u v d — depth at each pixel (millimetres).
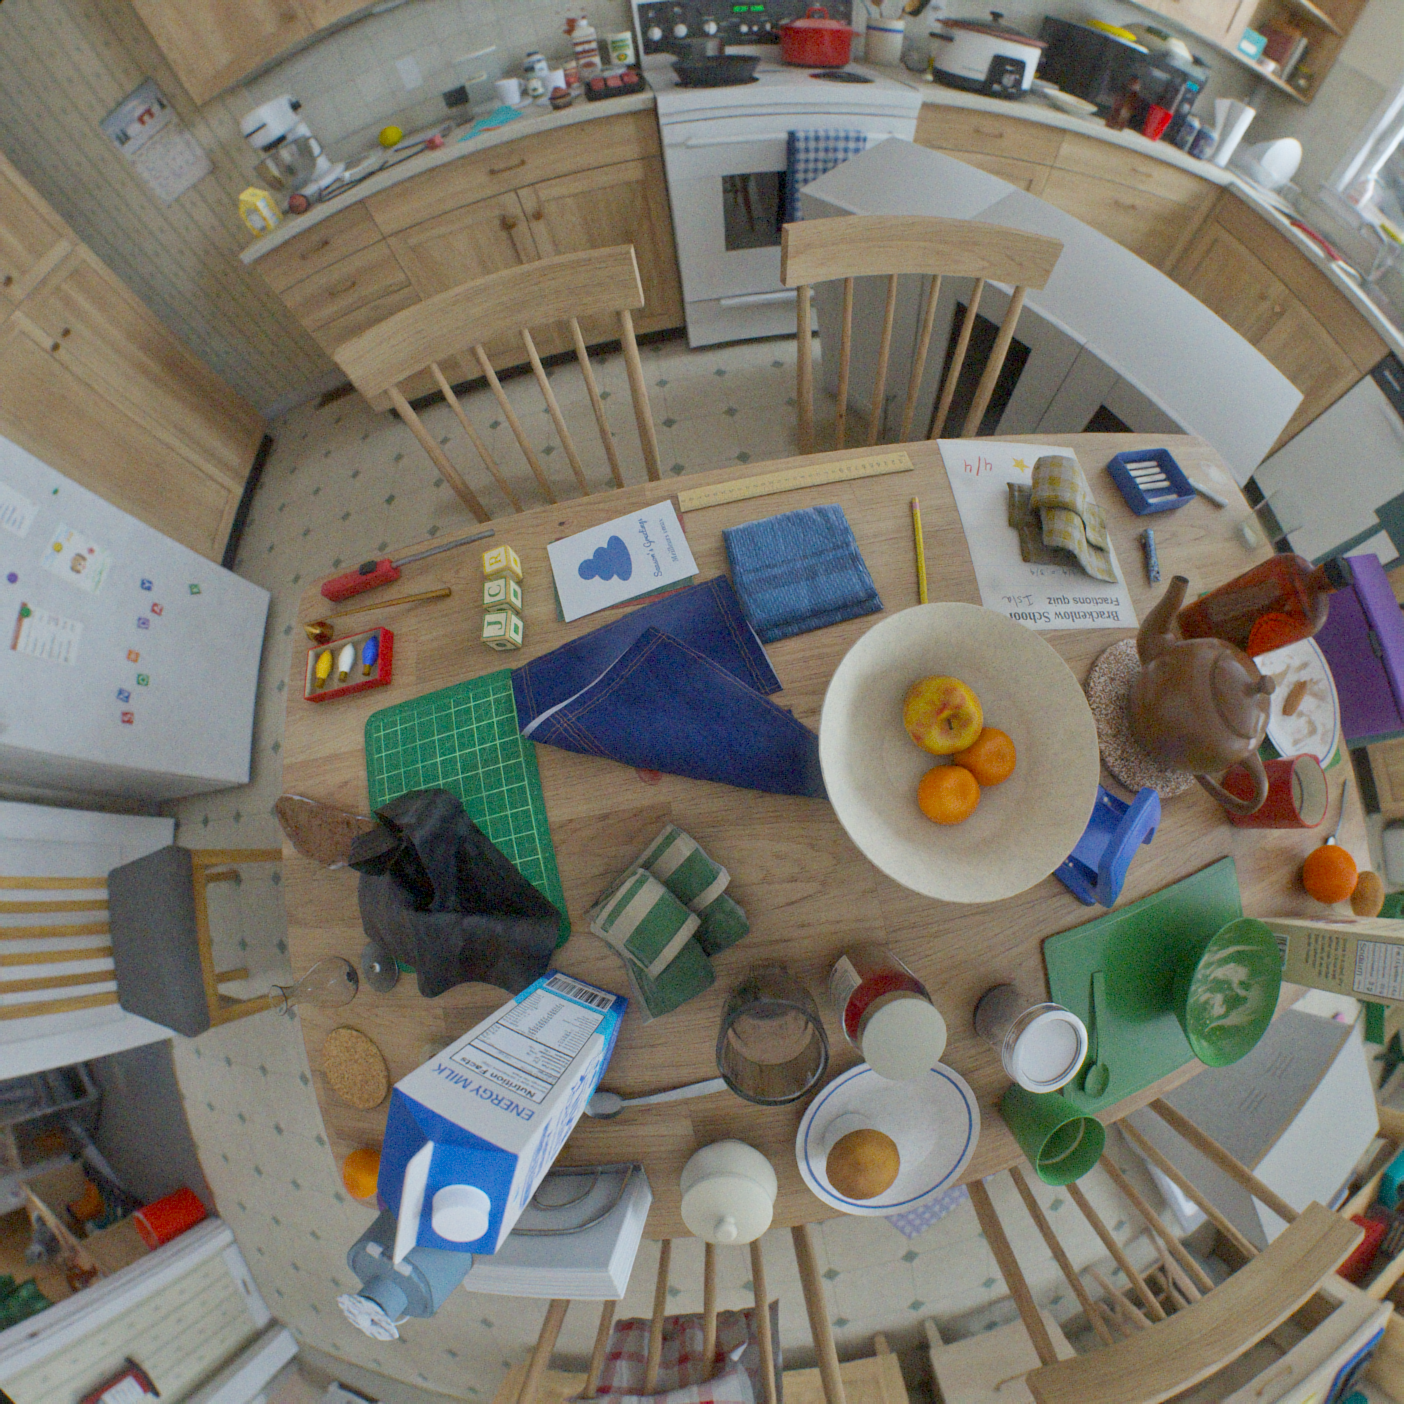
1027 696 385
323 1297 686
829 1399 198
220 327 1208
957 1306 708
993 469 519
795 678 460
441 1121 169
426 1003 387
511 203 958
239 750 1171
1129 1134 418
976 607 370
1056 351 673
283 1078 957
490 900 410
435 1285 130
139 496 985
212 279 1007
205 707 1060
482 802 438
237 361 1396
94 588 692
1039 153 890
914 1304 727
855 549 479
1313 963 259
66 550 598
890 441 1441
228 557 1472
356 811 443
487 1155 161
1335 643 425
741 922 366
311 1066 363
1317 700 399
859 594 468
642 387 617
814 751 430
